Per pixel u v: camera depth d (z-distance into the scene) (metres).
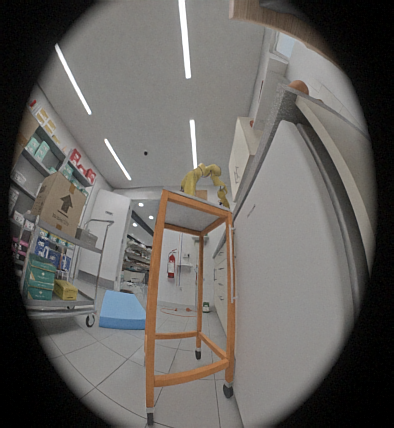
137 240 9.229
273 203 0.259
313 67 0.327
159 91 1.369
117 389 0.276
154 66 1.097
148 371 0.276
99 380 0.269
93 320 0.696
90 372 0.280
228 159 2.337
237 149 1.422
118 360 0.468
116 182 3.090
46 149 0.963
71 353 0.302
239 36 0.783
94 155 2.210
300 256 0.154
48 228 0.416
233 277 0.574
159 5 0.568
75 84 0.951
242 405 0.214
